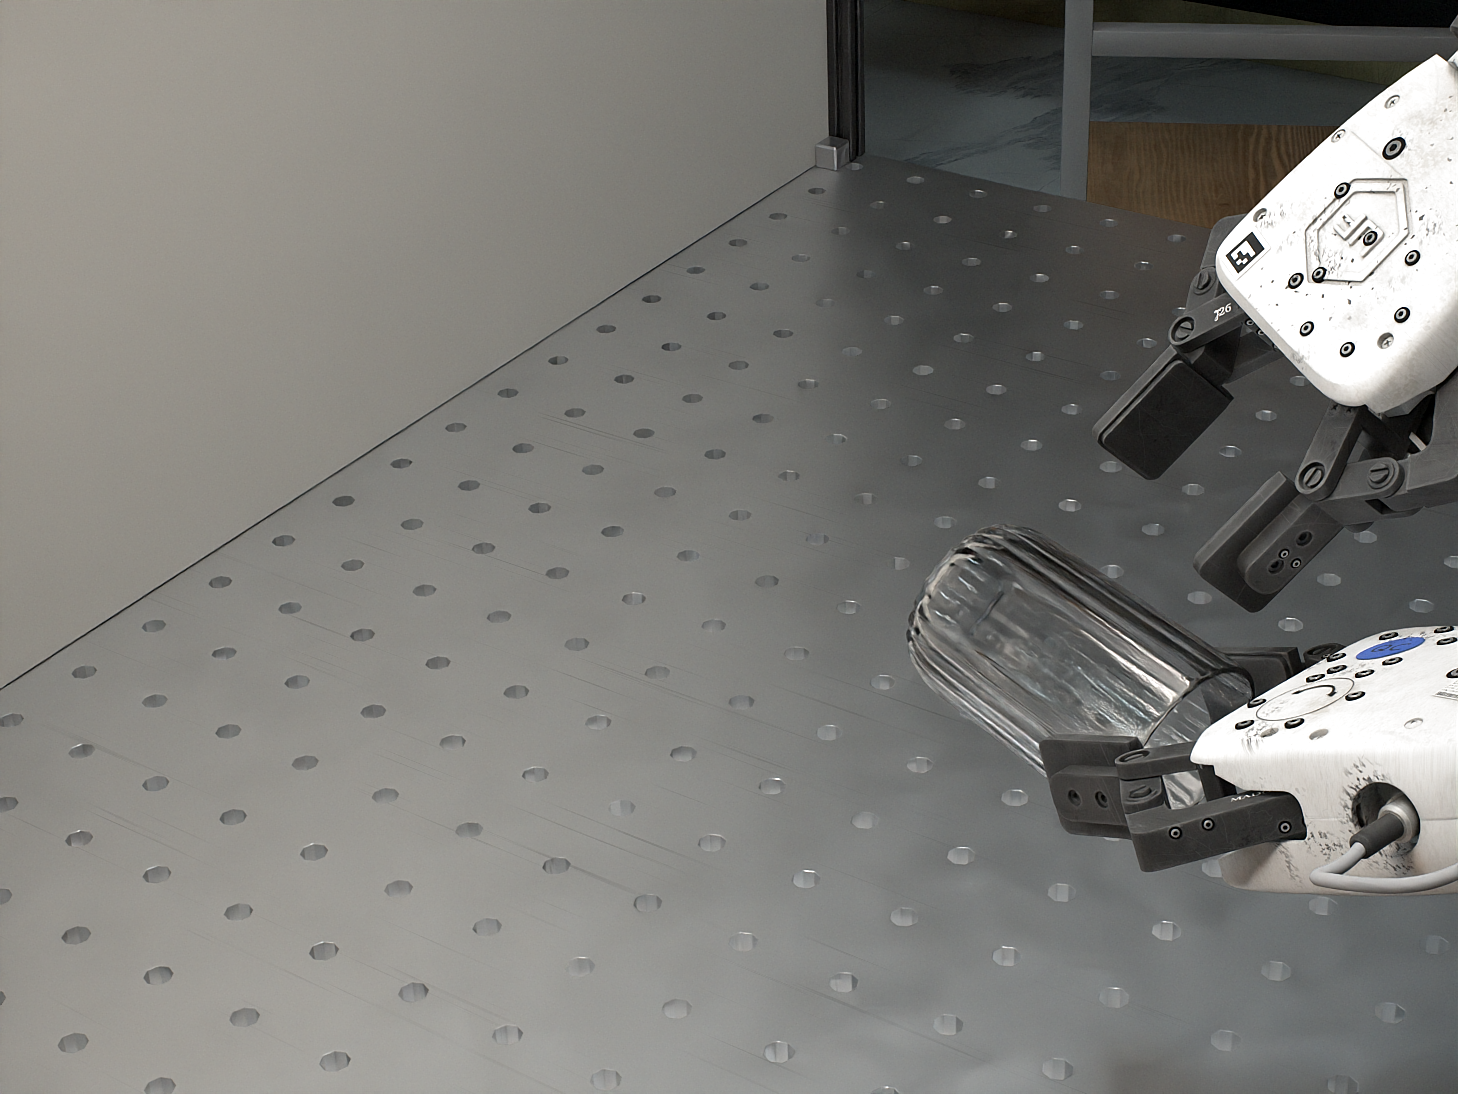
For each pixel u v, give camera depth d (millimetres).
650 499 1427
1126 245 1695
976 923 1102
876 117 3899
